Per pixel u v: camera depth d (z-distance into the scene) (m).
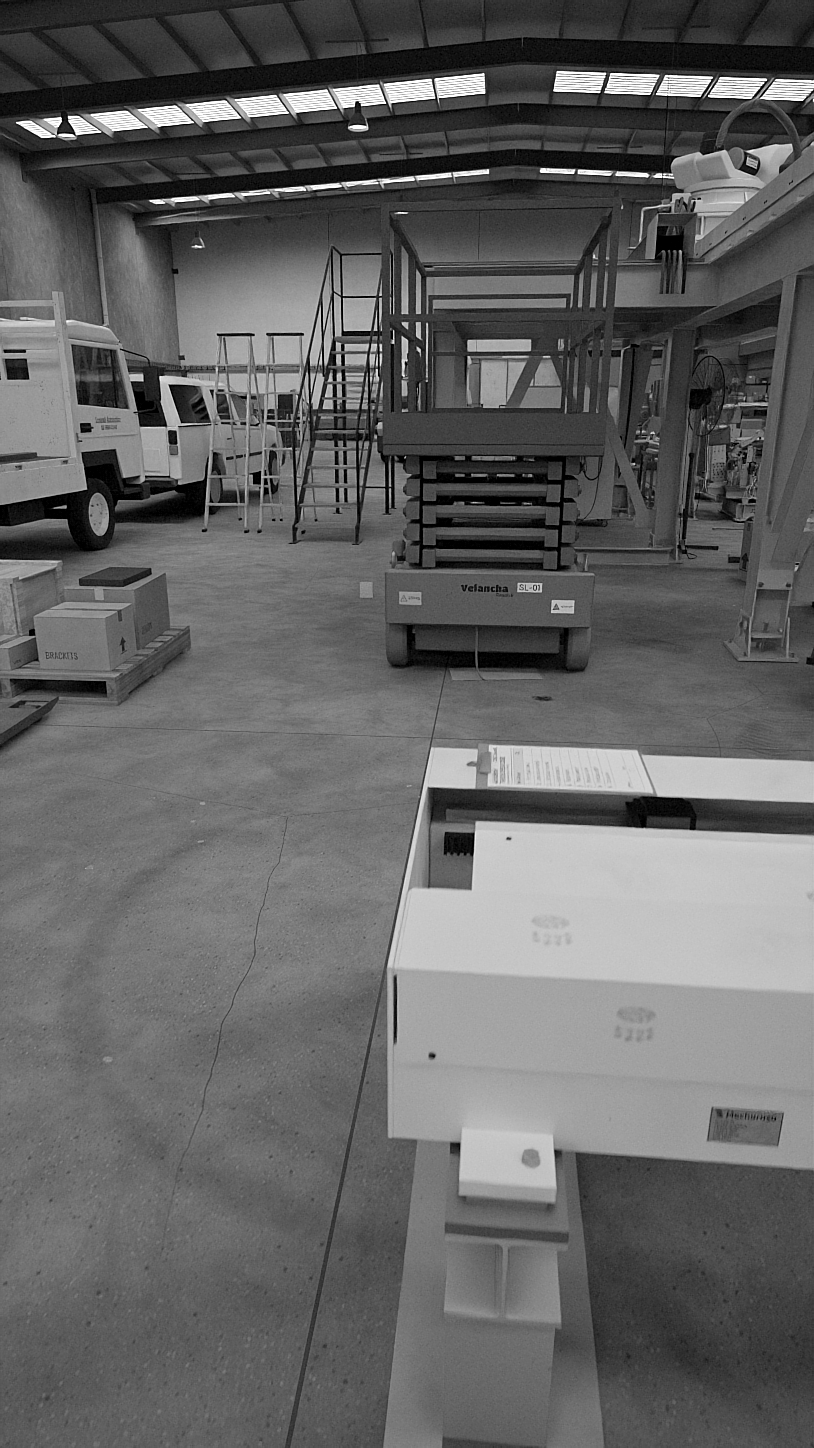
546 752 1.819
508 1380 1.275
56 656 4.661
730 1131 1.161
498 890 1.437
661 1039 1.125
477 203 4.329
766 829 1.733
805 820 1.736
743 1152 1.171
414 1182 1.761
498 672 5.166
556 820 1.769
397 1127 1.212
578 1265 1.591
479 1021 1.142
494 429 4.652
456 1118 1.198
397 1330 1.479
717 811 1.838
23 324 8.417
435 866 1.793
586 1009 1.121
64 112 20.788
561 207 4.300
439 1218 1.683
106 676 4.572
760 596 5.447
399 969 1.129
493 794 1.873
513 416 4.623
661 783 1.680
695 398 9.067
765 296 5.844
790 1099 1.137
